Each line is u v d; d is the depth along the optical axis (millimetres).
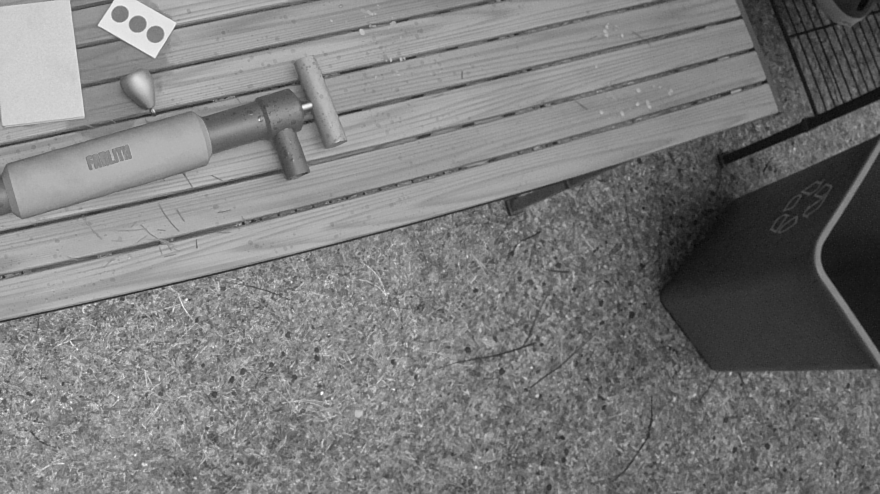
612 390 1534
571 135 960
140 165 905
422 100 976
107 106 980
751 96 968
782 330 1264
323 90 939
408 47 995
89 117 977
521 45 994
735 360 1437
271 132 925
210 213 942
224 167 957
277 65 991
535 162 951
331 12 1010
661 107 967
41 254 933
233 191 949
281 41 1000
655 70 981
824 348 1179
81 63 996
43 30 999
